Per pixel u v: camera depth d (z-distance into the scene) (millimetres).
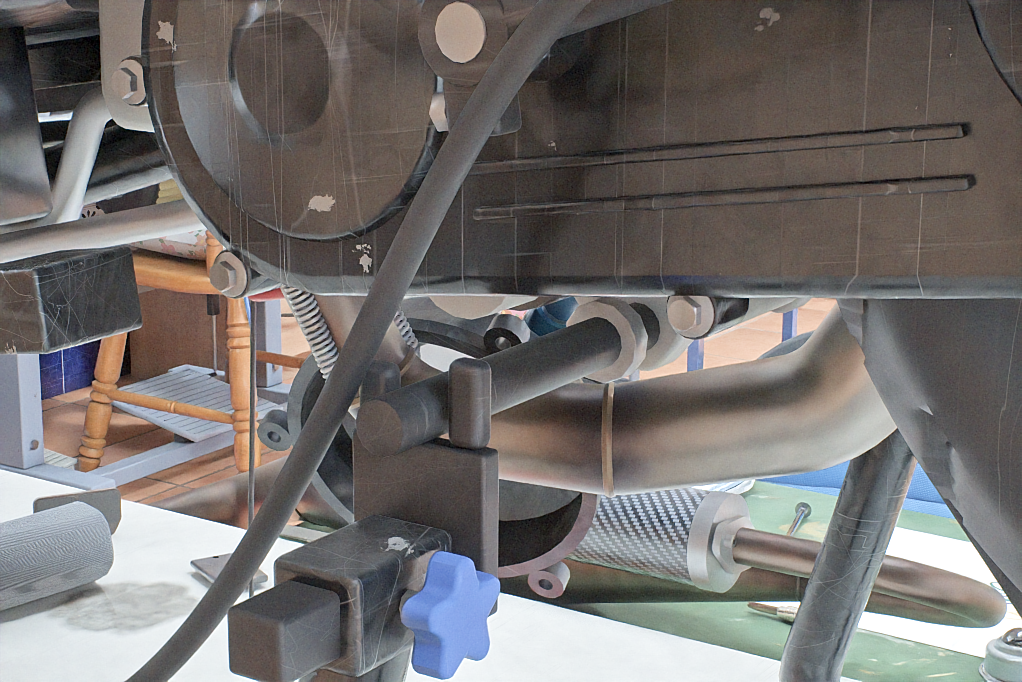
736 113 482
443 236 538
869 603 1270
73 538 1240
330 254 561
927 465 589
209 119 568
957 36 448
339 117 539
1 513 1411
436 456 524
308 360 836
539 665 1155
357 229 550
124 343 3889
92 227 931
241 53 551
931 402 565
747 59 477
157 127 589
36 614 1226
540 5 455
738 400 756
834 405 747
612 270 510
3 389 3723
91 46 940
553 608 1242
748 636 1354
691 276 498
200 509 1608
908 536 1552
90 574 1252
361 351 514
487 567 525
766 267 486
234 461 4049
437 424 521
